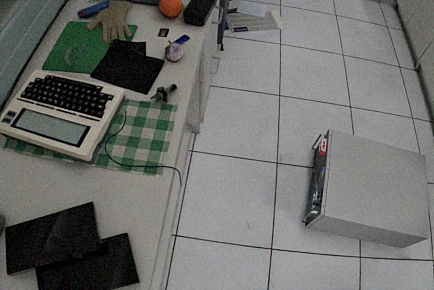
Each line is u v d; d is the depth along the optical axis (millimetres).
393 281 1304
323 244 1404
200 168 1590
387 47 2093
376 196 1291
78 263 618
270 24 2145
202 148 1646
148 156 750
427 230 1207
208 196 1517
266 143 1669
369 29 2183
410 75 1964
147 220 674
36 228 632
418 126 1751
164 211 686
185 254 1377
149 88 849
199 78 1296
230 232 1431
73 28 973
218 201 1505
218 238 1416
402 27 2231
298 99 1820
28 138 713
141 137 776
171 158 750
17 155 743
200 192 1526
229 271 1342
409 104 1834
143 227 666
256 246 1400
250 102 1800
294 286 1309
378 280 1310
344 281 1315
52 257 593
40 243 611
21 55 828
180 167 1503
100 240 621
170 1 939
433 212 1474
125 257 630
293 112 1773
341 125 1737
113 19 953
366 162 1374
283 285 1312
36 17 860
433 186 1551
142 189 709
